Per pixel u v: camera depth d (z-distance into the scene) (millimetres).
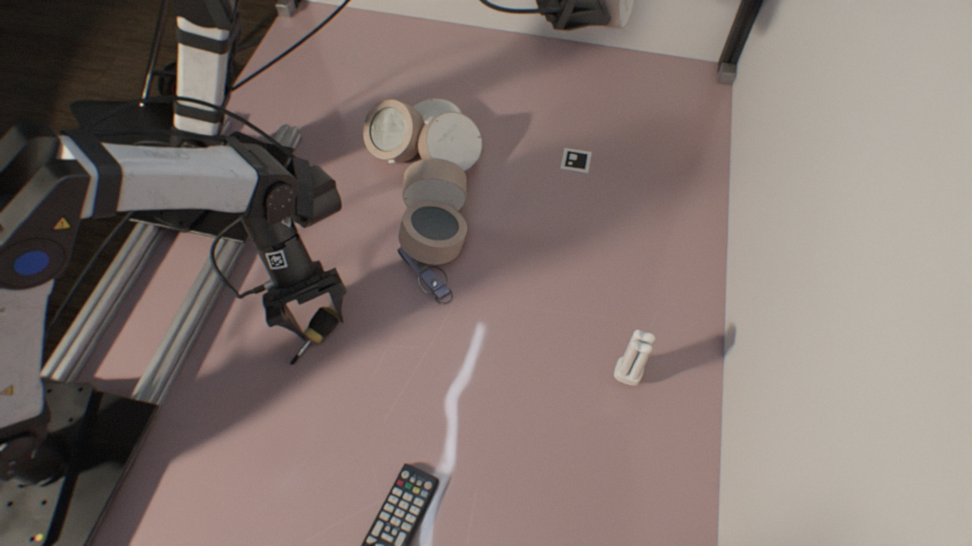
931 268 429
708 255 996
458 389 876
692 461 825
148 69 2165
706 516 789
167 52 2597
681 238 1014
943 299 409
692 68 1228
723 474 800
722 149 1116
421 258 948
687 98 1184
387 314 937
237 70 2542
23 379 649
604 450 832
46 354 1879
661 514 790
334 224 1024
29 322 613
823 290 600
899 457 424
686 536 776
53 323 758
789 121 806
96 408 821
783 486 606
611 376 887
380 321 931
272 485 806
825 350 571
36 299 597
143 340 913
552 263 987
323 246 1001
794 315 662
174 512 787
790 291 687
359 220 1029
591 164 1096
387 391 873
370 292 957
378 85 1198
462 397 870
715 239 1013
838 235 590
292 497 798
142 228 983
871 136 560
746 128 1027
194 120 869
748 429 738
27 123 559
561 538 774
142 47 2613
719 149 1116
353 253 995
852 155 593
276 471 815
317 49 1251
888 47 560
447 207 993
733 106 1158
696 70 1225
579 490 804
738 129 1083
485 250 999
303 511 789
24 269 550
